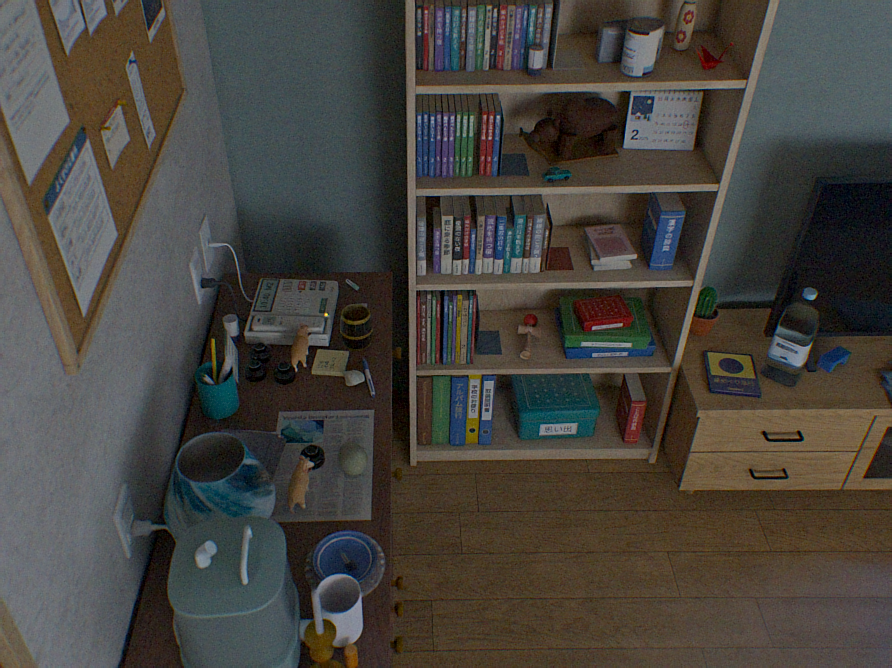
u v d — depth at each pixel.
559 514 2.749
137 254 1.639
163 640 1.550
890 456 2.799
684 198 2.511
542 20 2.042
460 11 2.046
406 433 2.998
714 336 2.718
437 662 2.381
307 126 2.429
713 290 2.633
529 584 2.561
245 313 2.220
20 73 1.133
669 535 2.697
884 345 2.693
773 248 2.742
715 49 2.191
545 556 2.633
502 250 2.401
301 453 1.837
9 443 1.114
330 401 1.986
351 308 2.111
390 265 2.738
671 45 2.211
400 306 2.845
